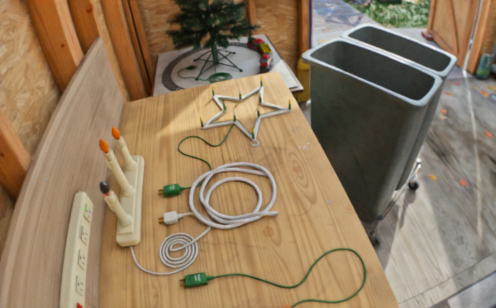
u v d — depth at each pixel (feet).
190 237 2.224
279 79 3.764
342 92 3.559
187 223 2.331
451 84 8.324
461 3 8.172
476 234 4.634
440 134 6.680
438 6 9.915
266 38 6.099
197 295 1.895
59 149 1.826
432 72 3.322
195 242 2.188
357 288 1.848
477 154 6.092
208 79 5.004
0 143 1.262
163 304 1.845
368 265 1.961
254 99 3.476
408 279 4.283
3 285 0.917
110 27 4.252
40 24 2.008
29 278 1.142
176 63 5.561
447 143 6.438
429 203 5.303
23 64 1.849
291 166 2.696
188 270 2.036
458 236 4.684
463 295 3.851
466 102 7.619
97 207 2.306
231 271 2.020
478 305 3.647
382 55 3.688
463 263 4.281
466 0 7.801
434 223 4.969
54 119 1.813
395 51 4.401
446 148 6.321
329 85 3.659
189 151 2.925
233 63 5.105
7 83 1.619
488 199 5.148
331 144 4.284
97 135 2.614
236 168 2.684
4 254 1.034
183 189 2.543
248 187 2.559
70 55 2.314
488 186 5.382
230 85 3.738
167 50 6.538
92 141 2.470
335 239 2.143
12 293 0.961
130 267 2.053
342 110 3.727
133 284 1.952
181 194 2.547
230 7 4.658
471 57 8.499
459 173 5.748
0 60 1.517
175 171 2.745
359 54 3.944
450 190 5.458
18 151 1.388
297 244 2.142
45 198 1.525
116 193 2.591
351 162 4.168
